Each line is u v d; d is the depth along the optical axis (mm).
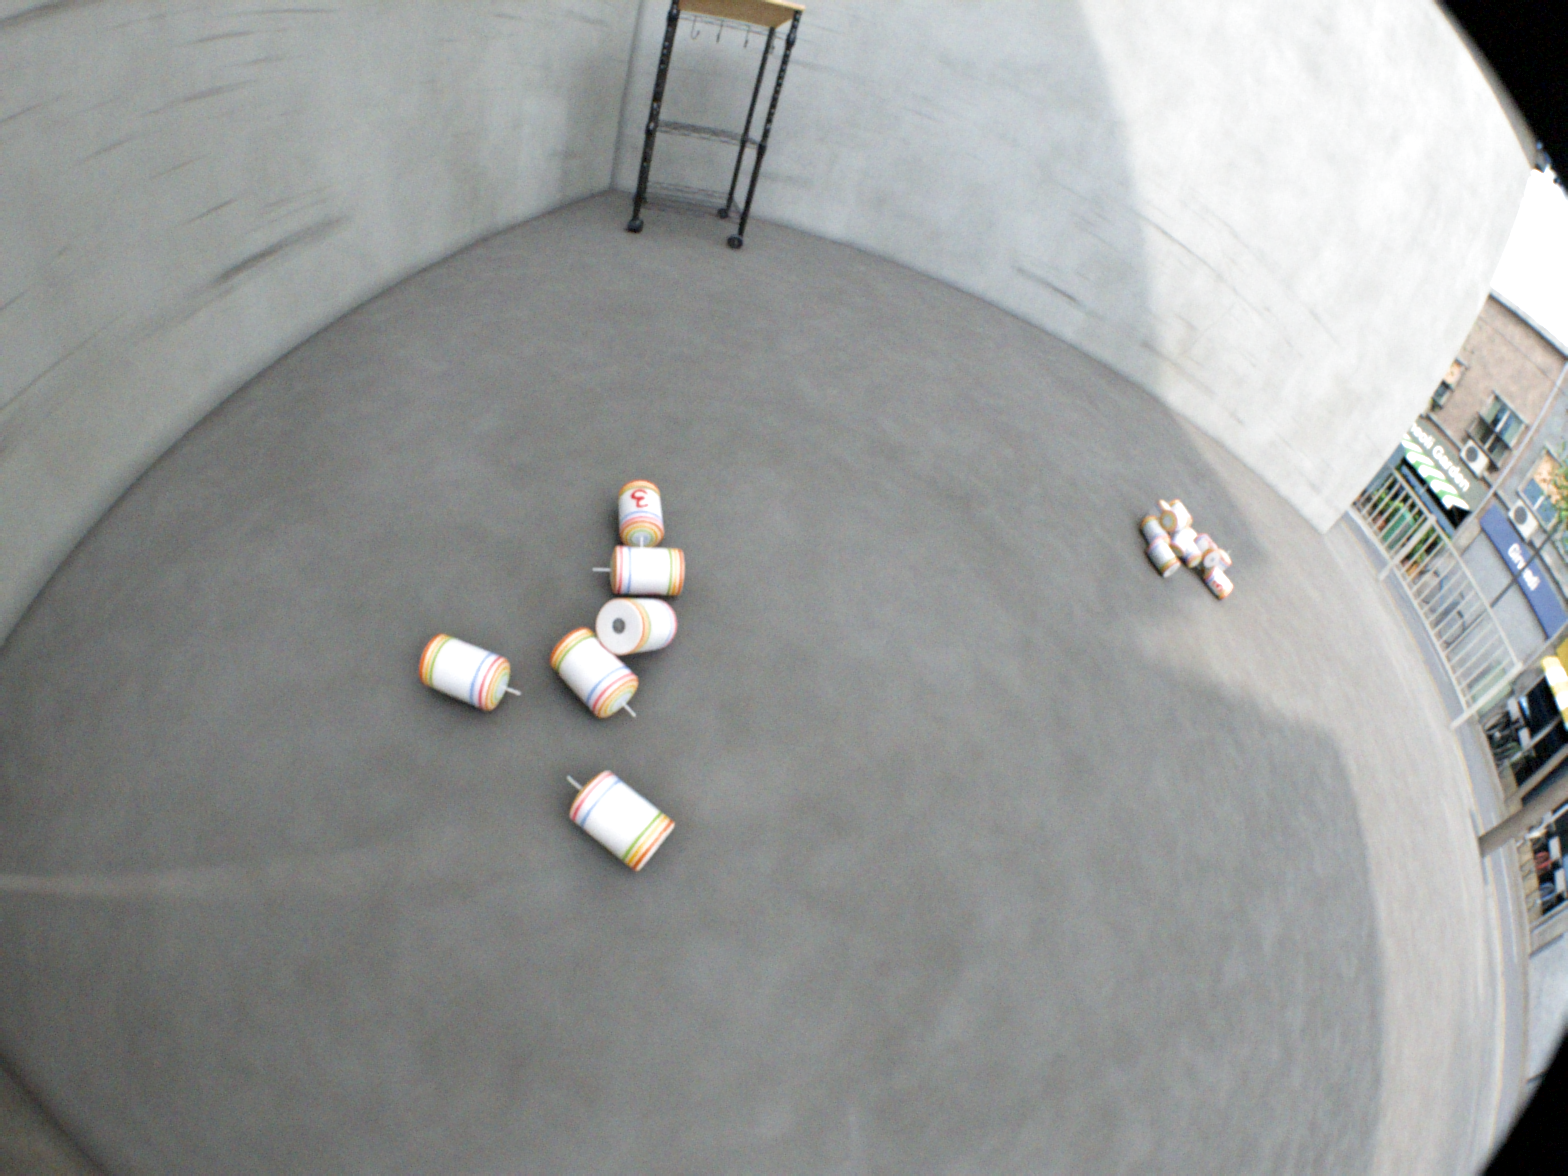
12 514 324
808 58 1363
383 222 878
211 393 650
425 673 448
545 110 1202
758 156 1285
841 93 1452
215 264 536
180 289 493
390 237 926
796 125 1604
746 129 1531
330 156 636
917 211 1761
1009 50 1092
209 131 374
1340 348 1225
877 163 1650
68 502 423
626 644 484
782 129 1630
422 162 882
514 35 856
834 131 1588
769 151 1717
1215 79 740
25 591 369
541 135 1265
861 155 1641
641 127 1716
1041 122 1281
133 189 315
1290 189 884
